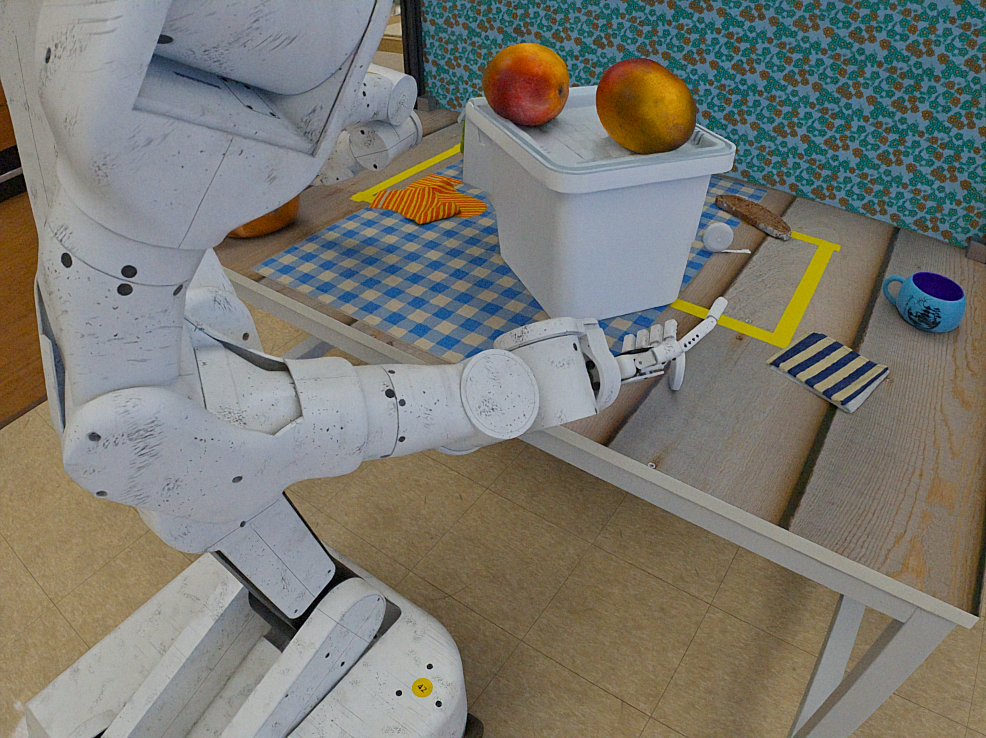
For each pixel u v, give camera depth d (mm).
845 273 1080
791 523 671
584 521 1583
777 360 878
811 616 1352
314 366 482
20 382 2011
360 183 1378
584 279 898
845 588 666
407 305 1003
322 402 460
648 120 778
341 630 856
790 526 668
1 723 1131
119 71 227
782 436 774
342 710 859
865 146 1188
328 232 1199
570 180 767
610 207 833
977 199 1102
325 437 460
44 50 252
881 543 644
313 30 288
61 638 1302
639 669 1278
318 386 467
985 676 1193
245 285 1096
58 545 1503
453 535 1555
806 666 1260
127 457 358
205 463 390
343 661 892
